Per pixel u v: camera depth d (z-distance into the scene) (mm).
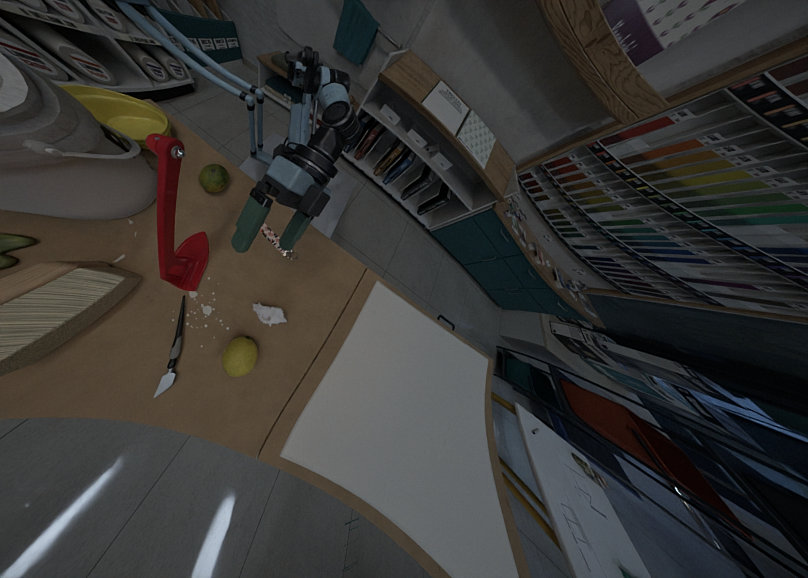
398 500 373
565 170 925
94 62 886
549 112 823
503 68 787
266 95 1545
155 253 326
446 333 586
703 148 800
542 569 1287
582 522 972
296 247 471
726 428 1528
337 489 332
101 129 249
